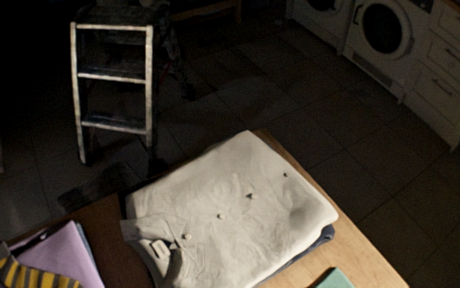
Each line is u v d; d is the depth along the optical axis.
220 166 0.685
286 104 2.247
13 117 2.074
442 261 1.513
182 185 0.653
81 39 1.524
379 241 1.611
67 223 0.589
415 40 1.995
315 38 2.819
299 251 0.580
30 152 1.882
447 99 1.921
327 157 1.965
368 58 2.429
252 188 0.655
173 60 1.825
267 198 0.642
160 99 2.229
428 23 1.817
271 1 3.247
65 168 1.824
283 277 0.598
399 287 0.578
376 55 2.298
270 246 0.576
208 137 2.028
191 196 0.633
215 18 2.964
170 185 0.653
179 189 0.645
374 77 2.456
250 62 2.536
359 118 2.194
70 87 2.289
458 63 1.742
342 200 1.773
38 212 1.619
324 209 0.613
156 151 1.748
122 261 0.601
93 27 1.444
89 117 1.693
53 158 1.865
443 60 1.838
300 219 0.604
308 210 0.614
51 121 2.062
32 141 1.942
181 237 0.587
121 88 2.217
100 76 1.545
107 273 0.582
